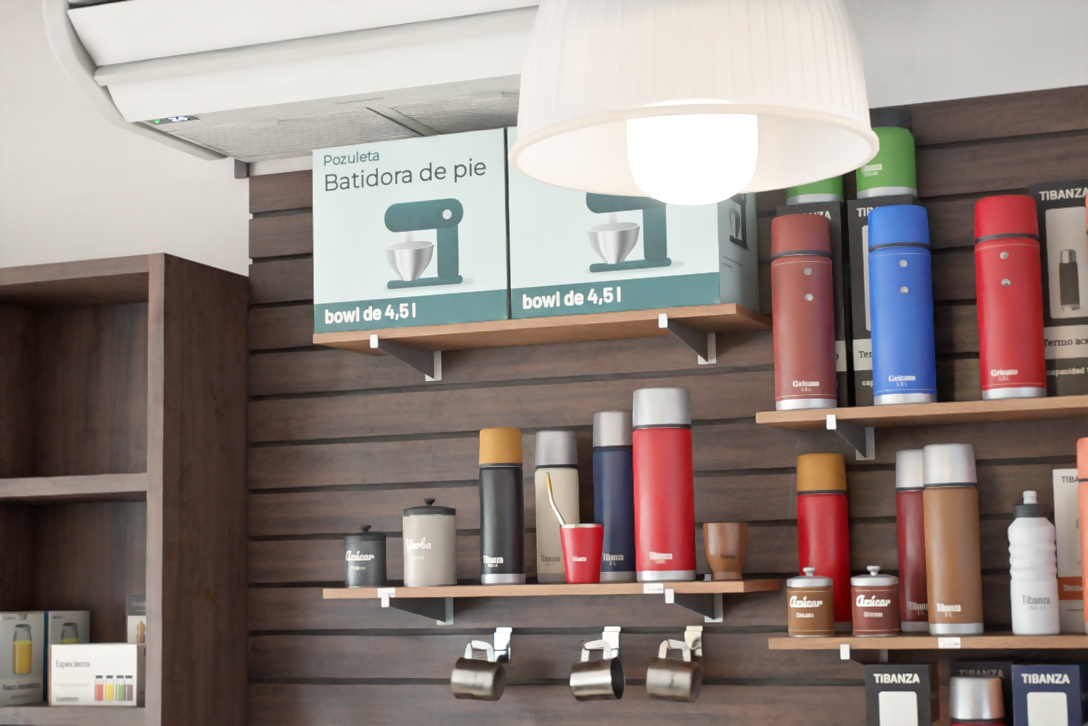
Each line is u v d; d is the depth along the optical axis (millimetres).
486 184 3483
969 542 3136
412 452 3773
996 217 3155
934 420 3289
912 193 3362
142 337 4048
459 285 3485
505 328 3448
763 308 3534
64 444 4094
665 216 3346
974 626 3124
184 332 3718
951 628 3121
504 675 3570
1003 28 3441
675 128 2033
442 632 3724
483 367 3734
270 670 3841
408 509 3499
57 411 4110
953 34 3474
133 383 4045
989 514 3356
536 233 3437
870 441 3431
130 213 4103
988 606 3327
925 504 3174
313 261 3901
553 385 3675
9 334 4052
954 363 3393
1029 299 3136
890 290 3209
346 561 3547
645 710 3540
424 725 3703
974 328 3386
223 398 3838
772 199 3550
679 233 3333
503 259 3457
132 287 3861
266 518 3880
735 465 3524
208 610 3740
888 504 3411
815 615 3204
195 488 3722
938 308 3413
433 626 3717
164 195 4075
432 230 3515
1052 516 3316
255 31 3335
